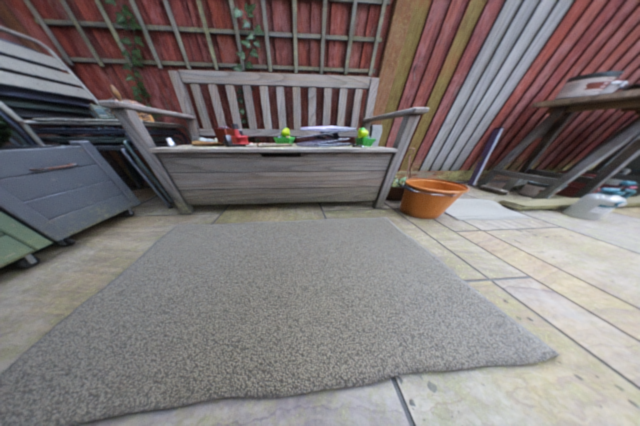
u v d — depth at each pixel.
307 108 1.109
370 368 0.314
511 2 0.857
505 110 1.208
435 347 0.346
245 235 0.729
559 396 0.288
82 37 0.811
